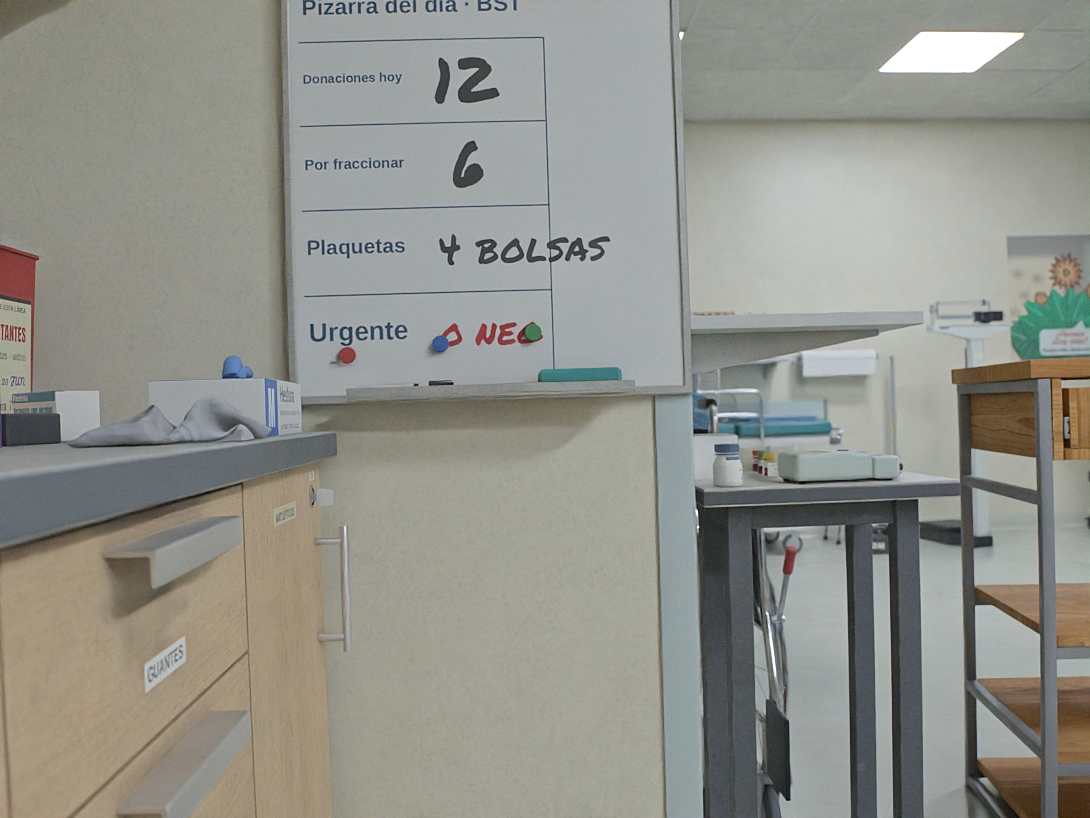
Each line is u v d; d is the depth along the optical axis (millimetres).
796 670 3213
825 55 5152
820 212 6345
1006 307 6395
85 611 562
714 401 2324
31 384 1237
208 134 1329
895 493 1356
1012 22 4711
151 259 1325
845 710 2773
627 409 1351
